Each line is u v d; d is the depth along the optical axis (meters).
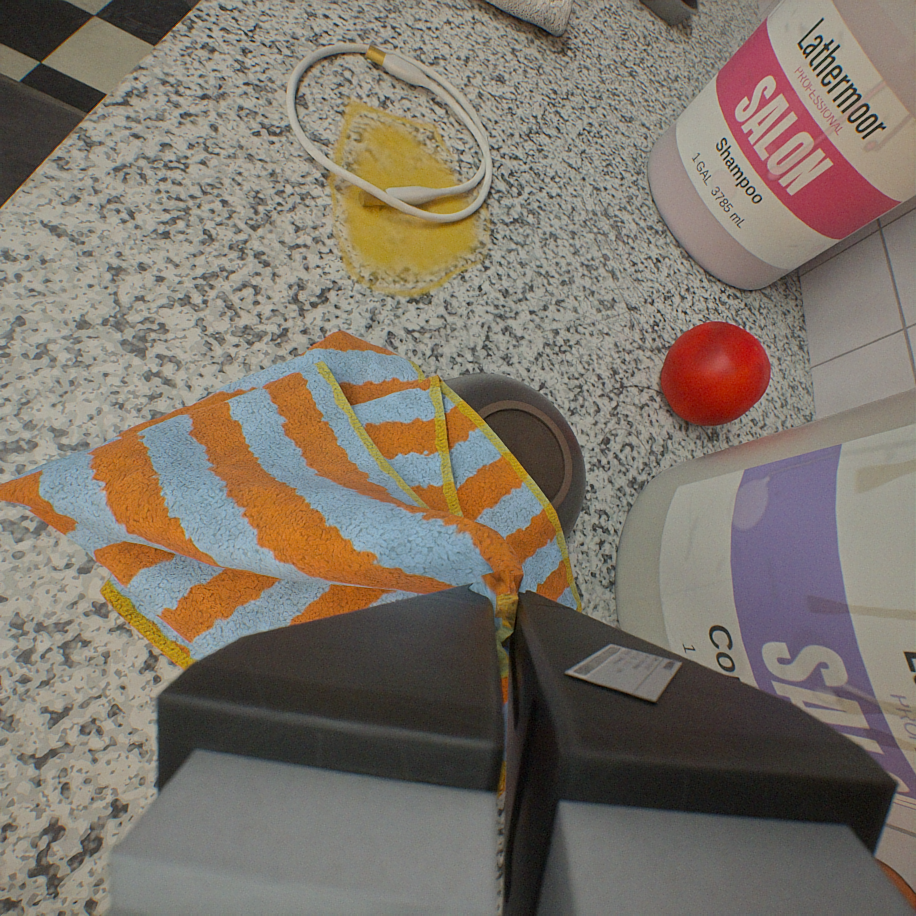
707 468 0.213
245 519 0.112
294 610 0.149
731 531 0.172
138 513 0.115
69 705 0.130
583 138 0.333
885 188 0.261
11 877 0.114
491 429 0.182
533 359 0.248
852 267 0.375
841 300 0.375
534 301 0.261
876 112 0.229
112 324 0.165
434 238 0.242
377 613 0.059
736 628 0.161
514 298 0.255
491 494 0.175
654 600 0.198
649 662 0.052
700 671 0.051
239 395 0.161
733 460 0.201
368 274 0.219
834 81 0.233
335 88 0.244
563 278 0.277
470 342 0.233
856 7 0.216
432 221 0.245
